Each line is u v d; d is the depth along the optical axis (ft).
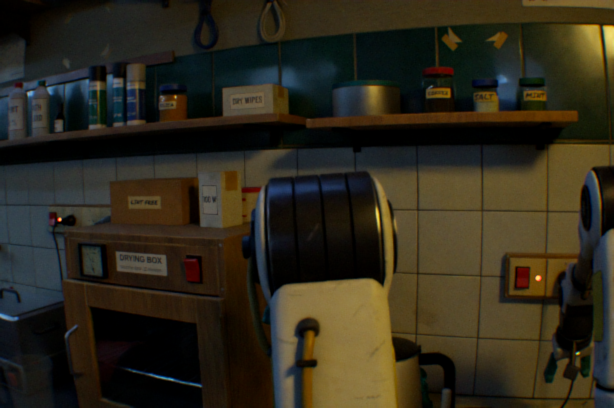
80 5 4.990
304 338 0.922
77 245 3.387
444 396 2.606
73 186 5.181
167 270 3.090
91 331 3.361
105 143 4.966
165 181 3.617
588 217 1.583
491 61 3.516
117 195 3.757
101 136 4.398
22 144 4.749
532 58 3.394
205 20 4.400
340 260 0.969
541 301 3.509
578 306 2.356
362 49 3.885
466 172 3.656
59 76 5.126
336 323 0.948
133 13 4.710
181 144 4.603
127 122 4.329
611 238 1.485
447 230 3.748
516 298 3.583
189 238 3.004
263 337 1.039
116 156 4.921
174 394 3.861
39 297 4.225
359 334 0.940
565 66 3.303
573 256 3.313
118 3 4.778
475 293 3.702
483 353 3.708
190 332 4.260
